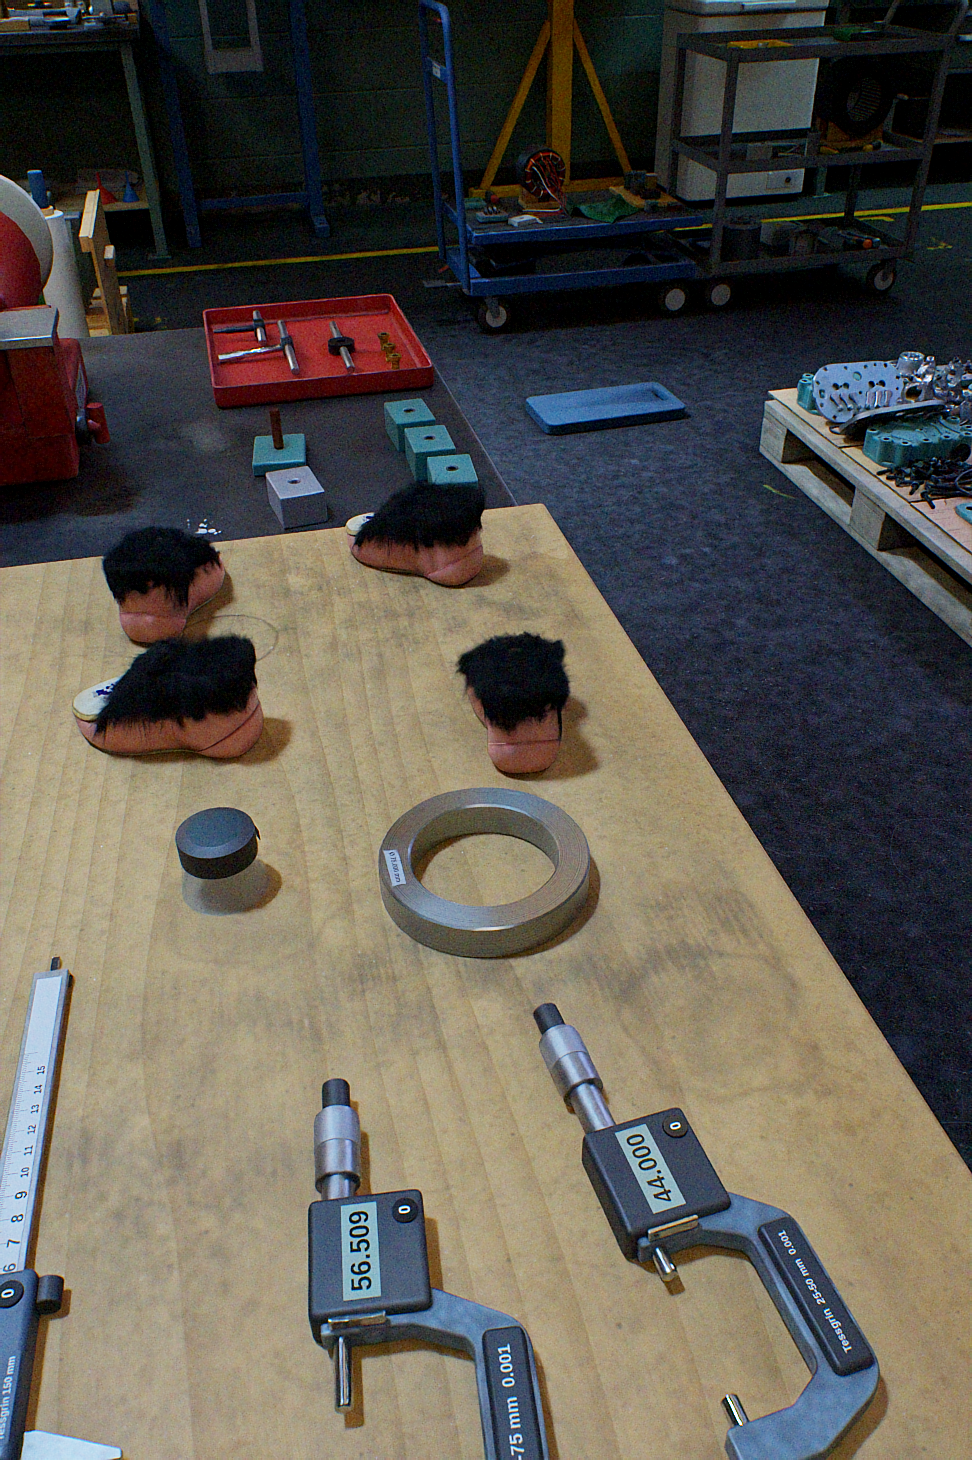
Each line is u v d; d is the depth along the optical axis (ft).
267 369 4.423
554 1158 1.543
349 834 2.075
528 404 11.579
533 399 11.642
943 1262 1.417
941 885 6.143
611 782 2.177
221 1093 1.637
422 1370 1.328
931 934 5.863
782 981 1.779
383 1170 1.534
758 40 13.939
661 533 9.476
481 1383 1.268
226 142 18.214
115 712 2.195
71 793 2.186
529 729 2.116
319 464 3.719
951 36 12.848
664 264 13.618
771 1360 1.329
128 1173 1.539
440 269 15.980
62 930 1.900
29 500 3.547
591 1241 1.448
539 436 11.167
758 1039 1.692
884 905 6.034
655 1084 1.633
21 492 3.595
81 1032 1.730
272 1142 1.572
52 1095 1.641
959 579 8.758
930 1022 5.419
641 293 14.863
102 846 2.064
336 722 2.351
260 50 16.671
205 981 1.805
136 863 2.026
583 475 10.422
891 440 9.122
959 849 6.363
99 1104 1.627
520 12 18.090
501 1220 1.473
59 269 9.912
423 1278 1.351
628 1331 1.358
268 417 4.054
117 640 2.626
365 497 3.513
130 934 1.889
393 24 17.803
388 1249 1.379
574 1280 1.409
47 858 2.041
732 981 1.781
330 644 2.592
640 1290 1.397
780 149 14.151
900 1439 1.260
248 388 4.095
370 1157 1.550
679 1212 1.410
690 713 7.445
